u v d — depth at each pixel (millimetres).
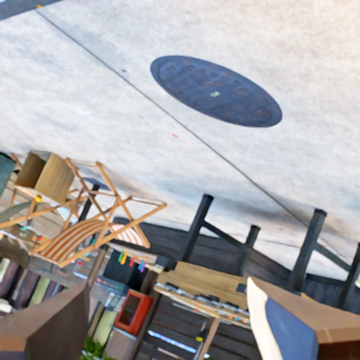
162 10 2451
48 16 2938
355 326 165
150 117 3836
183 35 2596
